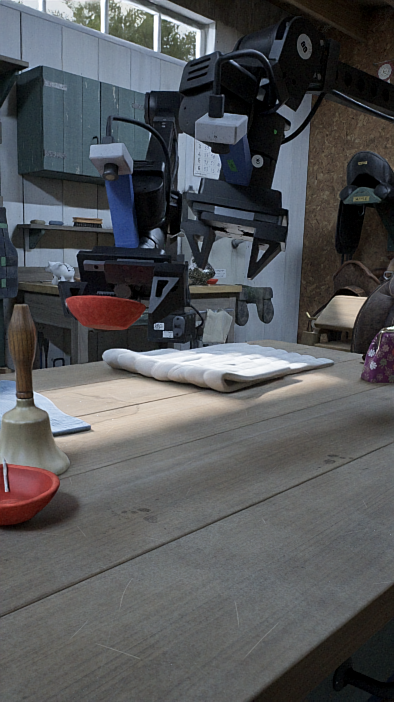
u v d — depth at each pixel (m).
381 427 0.722
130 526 0.441
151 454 0.600
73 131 2.448
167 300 0.591
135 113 2.661
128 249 0.631
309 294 4.133
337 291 3.272
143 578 0.371
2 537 0.417
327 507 0.485
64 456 0.559
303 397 0.865
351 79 0.663
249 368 0.967
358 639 0.349
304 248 4.125
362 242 3.793
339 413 0.781
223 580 0.371
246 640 0.314
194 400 0.827
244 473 0.555
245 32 3.412
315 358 1.151
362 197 3.183
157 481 0.529
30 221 2.541
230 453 0.610
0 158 2.473
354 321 1.521
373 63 3.572
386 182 3.122
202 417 0.742
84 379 0.939
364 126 3.702
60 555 0.395
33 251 2.647
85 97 2.465
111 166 0.577
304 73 0.571
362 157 3.142
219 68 0.449
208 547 0.413
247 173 0.550
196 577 0.374
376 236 3.718
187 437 0.660
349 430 0.705
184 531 0.435
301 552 0.410
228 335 2.910
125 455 0.595
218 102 0.463
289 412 0.780
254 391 0.894
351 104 0.655
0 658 0.294
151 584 0.364
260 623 0.329
